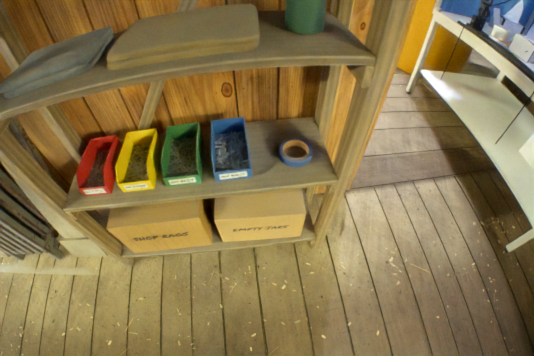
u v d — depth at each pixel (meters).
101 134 0.822
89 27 0.521
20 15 0.426
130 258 1.041
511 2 1.239
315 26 0.448
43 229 0.983
